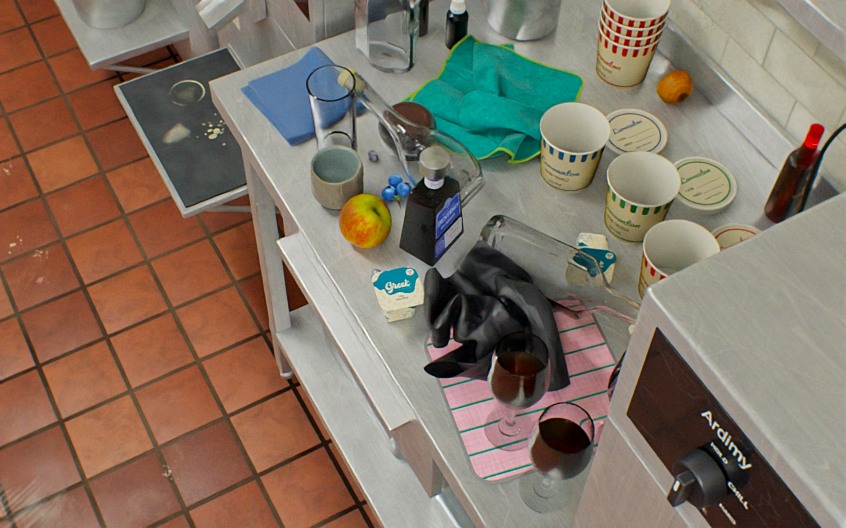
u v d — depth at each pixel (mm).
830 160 1576
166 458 2358
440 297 1441
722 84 1705
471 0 1896
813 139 1479
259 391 2459
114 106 2991
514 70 1779
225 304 2600
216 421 2415
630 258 1563
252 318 2579
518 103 1687
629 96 1758
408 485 2108
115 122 2957
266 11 2044
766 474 651
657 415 749
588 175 1607
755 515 681
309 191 1634
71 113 2976
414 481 2113
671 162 1674
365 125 1716
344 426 2183
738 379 657
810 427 637
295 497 2306
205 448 2373
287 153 1679
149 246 2703
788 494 637
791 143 1617
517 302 1379
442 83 1759
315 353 2285
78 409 2428
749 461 663
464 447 1378
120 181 2829
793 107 1605
